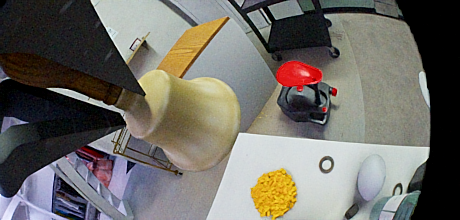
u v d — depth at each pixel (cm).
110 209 178.3
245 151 36.1
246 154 35.5
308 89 82.9
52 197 374.2
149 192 198.8
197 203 129.2
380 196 7.7
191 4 172.6
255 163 32.5
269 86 116.0
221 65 88.3
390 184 6.4
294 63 71.8
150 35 185.0
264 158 31.4
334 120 71.6
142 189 218.3
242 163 35.1
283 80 74.3
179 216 136.7
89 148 542.1
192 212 127.9
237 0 141.5
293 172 25.0
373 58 46.2
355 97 60.9
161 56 201.3
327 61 86.1
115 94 6.2
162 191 176.9
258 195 27.0
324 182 19.1
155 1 176.9
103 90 5.7
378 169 8.3
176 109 7.6
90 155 499.7
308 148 24.5
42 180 362.5
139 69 183.7
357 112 57.9
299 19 100.7
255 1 83.3
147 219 173.8
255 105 117.9
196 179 144.7
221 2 153.3
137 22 168.3
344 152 18.0
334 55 79.1
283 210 22.1
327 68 85.1
